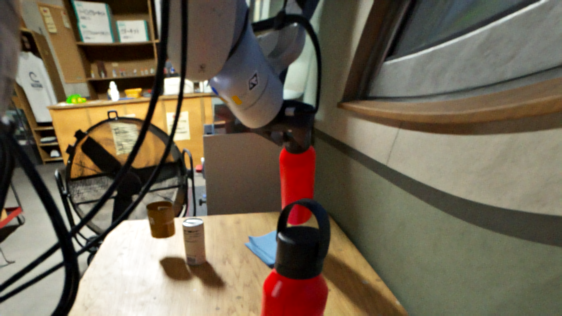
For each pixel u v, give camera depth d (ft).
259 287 2.294
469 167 1.578
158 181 6.828
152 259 2.755
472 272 1.526
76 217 10.576
